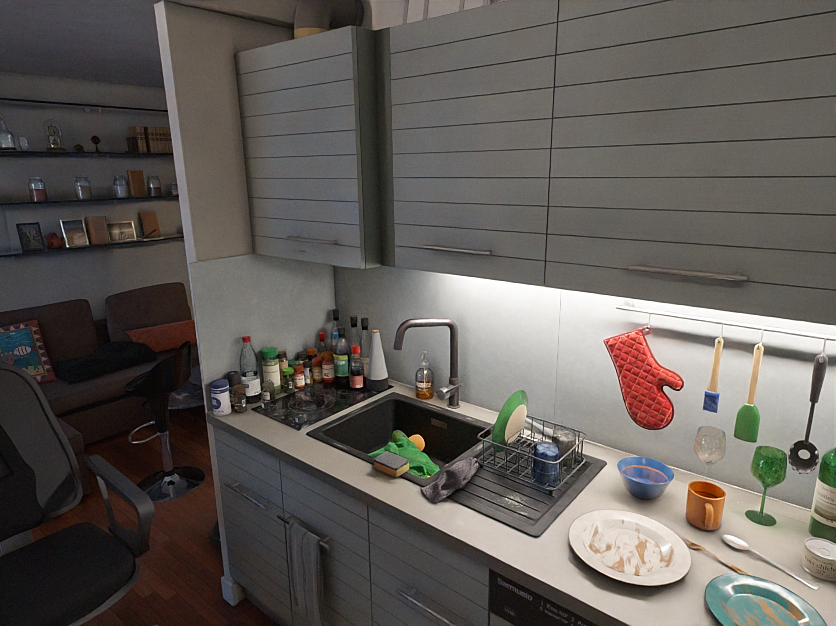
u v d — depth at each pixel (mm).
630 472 1596
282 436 1917
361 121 1690
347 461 1747
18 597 1691
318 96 1748
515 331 1941
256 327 2221
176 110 1852
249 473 2032
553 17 1322
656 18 1184
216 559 2640
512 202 1493
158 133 4388
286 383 2268
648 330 1644
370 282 2357
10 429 1949
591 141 1324
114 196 4400
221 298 2079
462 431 2011
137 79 4120
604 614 1149
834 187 1054
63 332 3942
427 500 1537
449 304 2106
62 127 4060
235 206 2071
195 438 3826
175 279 4888
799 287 1121
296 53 1771
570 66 1320
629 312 1669
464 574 1418
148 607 2363
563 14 1306
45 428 2025
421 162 1661
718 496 1421
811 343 1393
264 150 1979
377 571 1653
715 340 1532
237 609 2341
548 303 1836
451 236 1646
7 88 3784
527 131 1423
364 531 1654
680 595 1192
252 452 1985
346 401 2185
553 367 1874
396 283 2260
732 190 1160
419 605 1498
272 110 1905
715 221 1192
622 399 1740
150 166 4577
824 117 1042
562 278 1445
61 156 4082
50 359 3905
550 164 1407
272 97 1891
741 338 1490
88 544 1914
